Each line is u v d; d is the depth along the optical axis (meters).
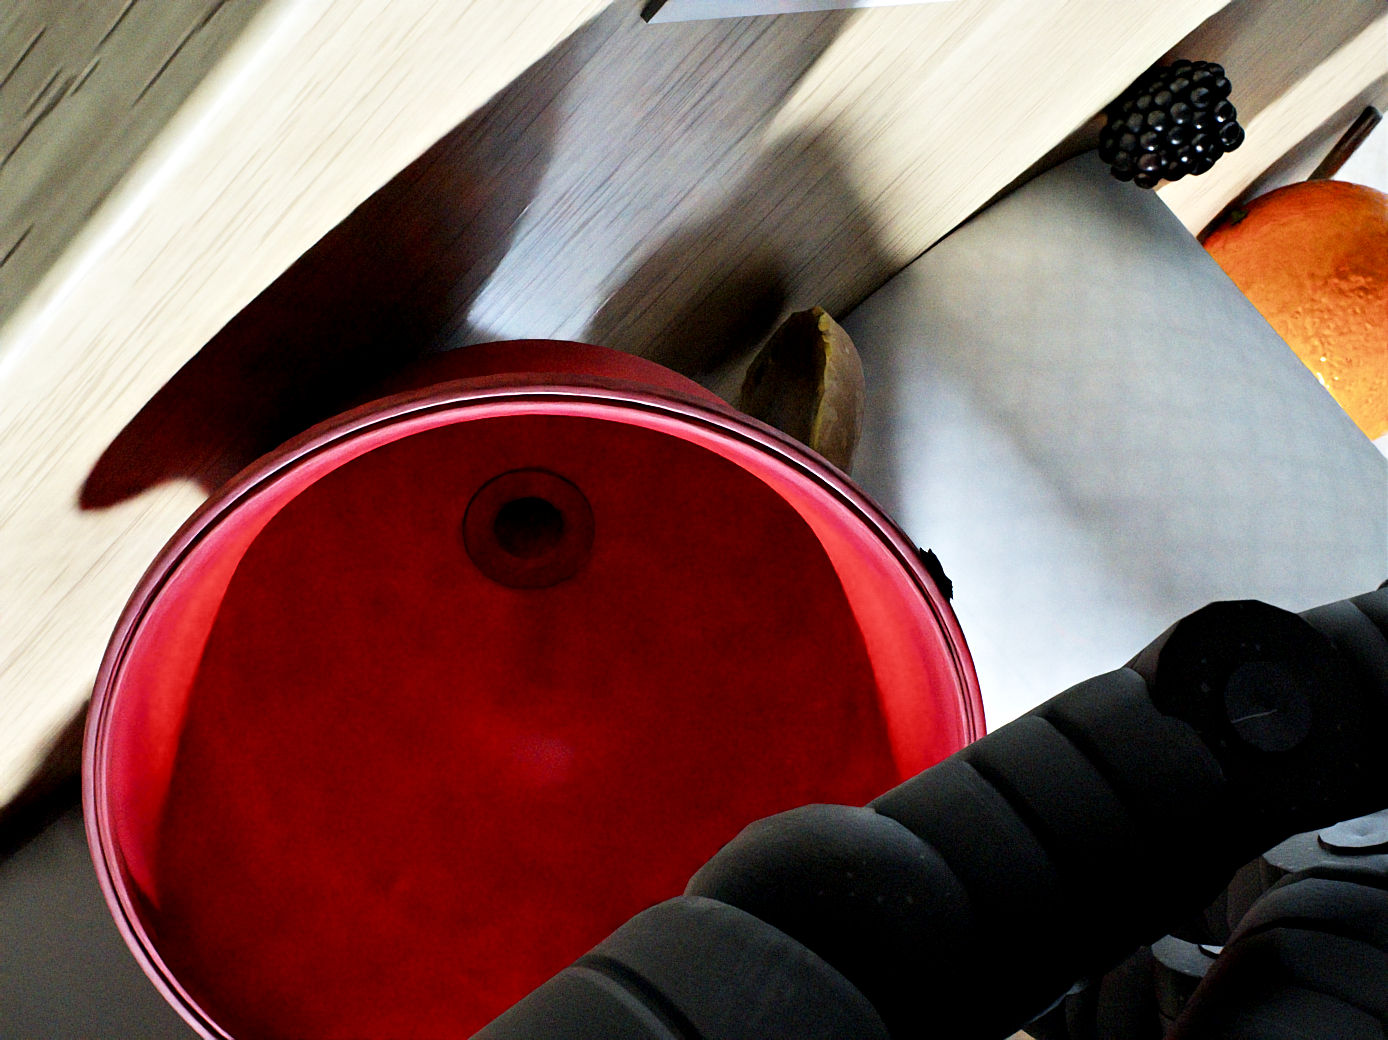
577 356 0.303
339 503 0.337
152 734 0.290
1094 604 0.476
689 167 0.336
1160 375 0.486
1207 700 0.179
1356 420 0.711
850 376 0.417
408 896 0.332
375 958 0.319
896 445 0.484
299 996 0.309
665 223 0.351
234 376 0.285
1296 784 0.179
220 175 0.237
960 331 0.484
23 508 0.275
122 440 0.278
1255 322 0.512
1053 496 0.478
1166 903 0.176
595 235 0.333
